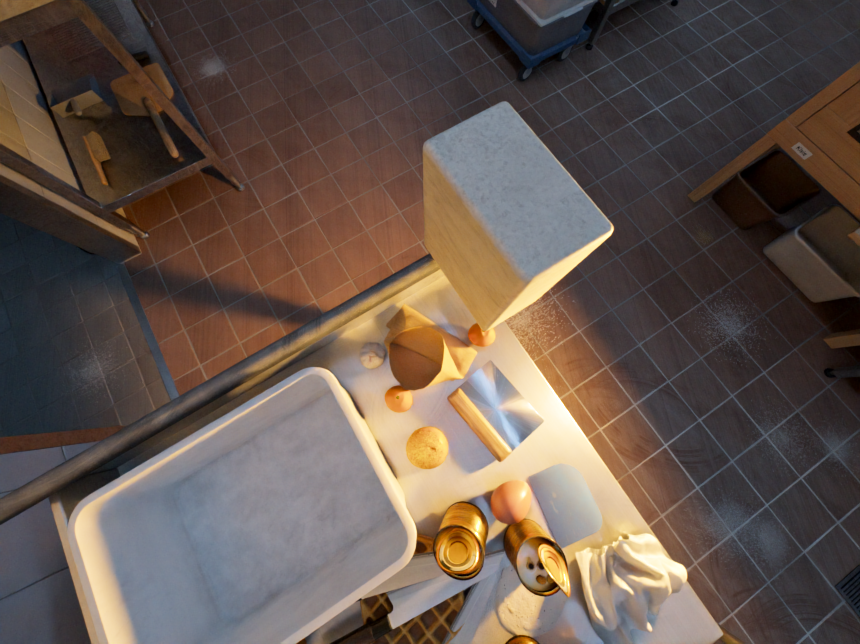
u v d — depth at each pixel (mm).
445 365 535
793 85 1832
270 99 1823
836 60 1876
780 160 1538
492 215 265
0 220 1641
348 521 537
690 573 1248
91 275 1565
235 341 1481
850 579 1238
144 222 1635
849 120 1072
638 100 1810
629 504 544
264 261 1578
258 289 1545
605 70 1865
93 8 1660
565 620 504
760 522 1290
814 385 1420
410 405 554
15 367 1456
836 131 1109
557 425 576
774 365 1445
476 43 1922
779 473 1334
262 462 560
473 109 1801
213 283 1552
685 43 1913
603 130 1761
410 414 581
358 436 431
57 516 454
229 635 474
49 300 1535
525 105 1805
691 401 1407
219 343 1479
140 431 443
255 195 1671
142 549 460
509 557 496
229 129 1774
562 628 502
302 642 477
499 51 1905
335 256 1584
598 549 528
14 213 1158
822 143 1152
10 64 1459
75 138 1460
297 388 478
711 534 1280
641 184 1676
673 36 1928
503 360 605
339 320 484
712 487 1322
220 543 530
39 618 604
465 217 285
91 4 1642
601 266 1566
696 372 1437
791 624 1206
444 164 278
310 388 513
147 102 1479
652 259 1573
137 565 444
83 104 1484
